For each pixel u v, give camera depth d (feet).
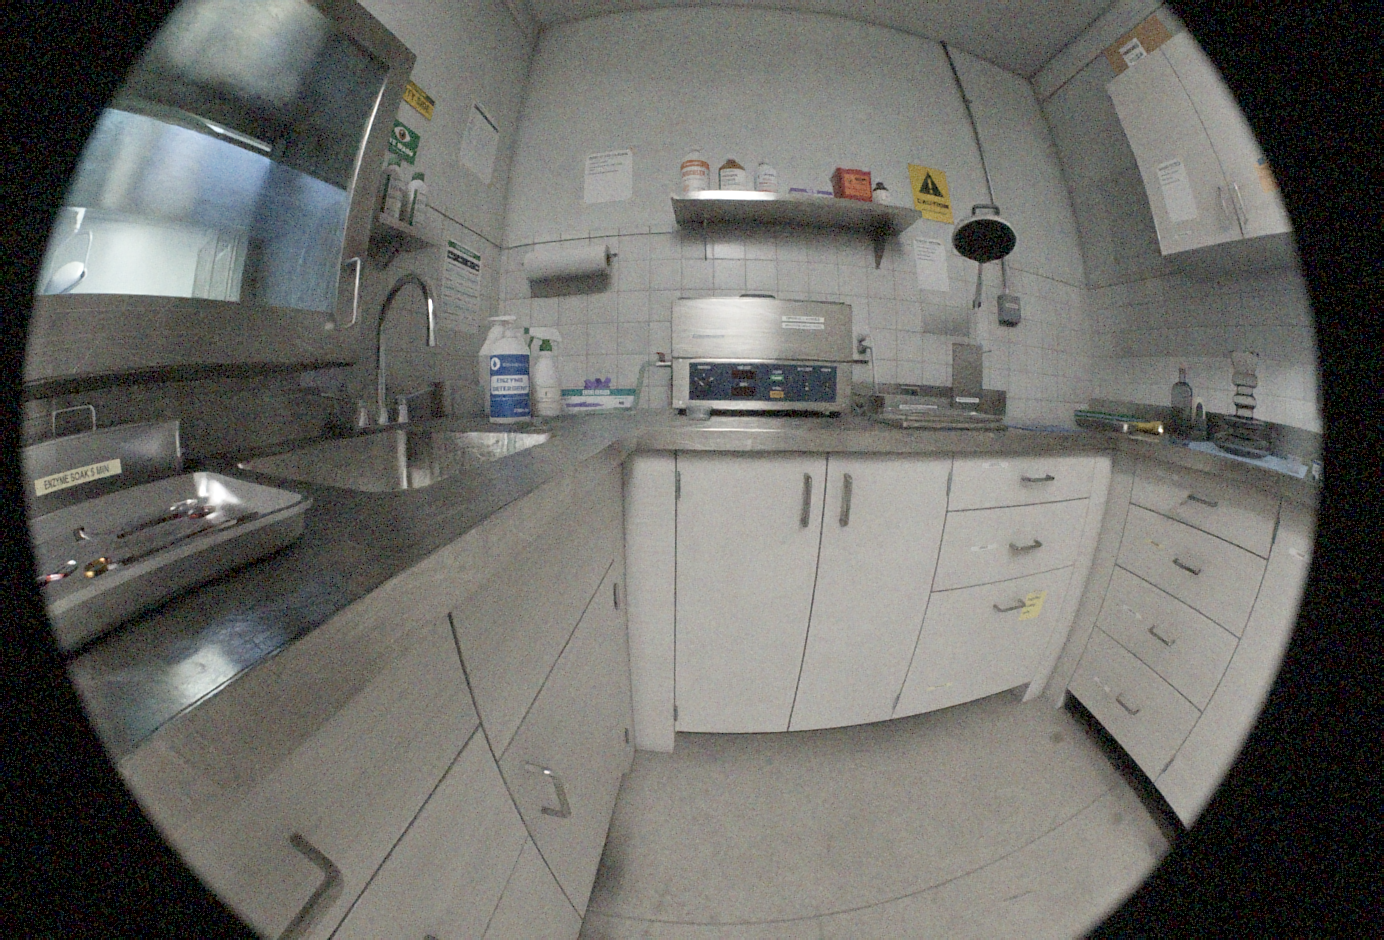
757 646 2.709
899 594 2.564
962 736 2.467
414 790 0.487
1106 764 1.119
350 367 2.310
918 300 4.042
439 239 3.199
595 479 1.610
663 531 2.673
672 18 3.812
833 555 2.579
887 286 4.067
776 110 3.915
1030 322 3.868
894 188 3.896
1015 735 2.175
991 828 1.305
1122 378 3.120
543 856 0.922
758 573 2.642
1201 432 1.542
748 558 2.636
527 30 3.642
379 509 0.770
